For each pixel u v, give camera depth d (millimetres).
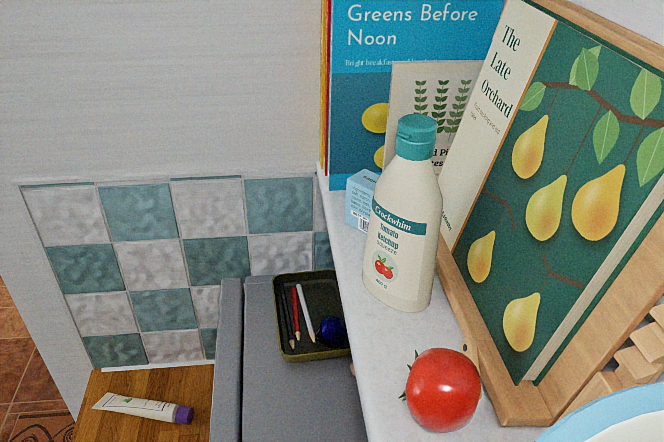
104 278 788
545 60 385
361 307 480
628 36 350
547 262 358
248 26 595
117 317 841
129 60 601
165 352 907
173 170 697
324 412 575
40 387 1905
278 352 644
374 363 427
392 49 546
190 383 896
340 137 602
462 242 485
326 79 597
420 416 350
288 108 664
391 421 383
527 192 391
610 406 157
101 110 634
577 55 349
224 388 599
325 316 694
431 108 583
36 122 632
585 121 335
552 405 365
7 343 2072
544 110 380
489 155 453
